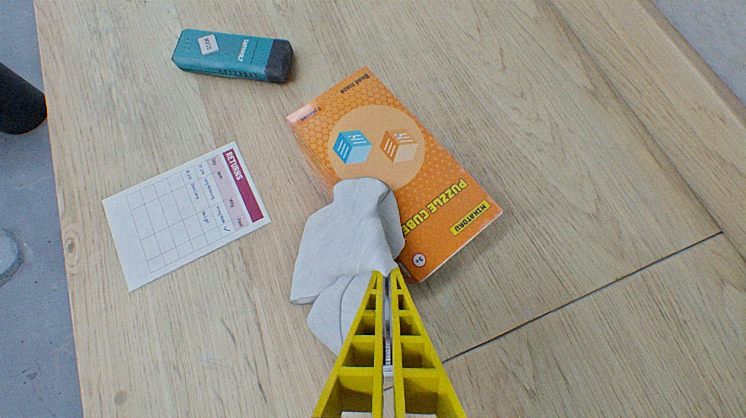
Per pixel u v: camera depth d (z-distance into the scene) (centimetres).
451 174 20.7
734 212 29.4
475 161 33.0
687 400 26.6
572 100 35.3
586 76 36.3
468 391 26.7
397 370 10.0
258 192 31.8
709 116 28.5
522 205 31.6
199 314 28.3
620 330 28.2
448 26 38.3
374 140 21.4
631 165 33.0
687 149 31.1
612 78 35.6
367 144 21.3
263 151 33.2
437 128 34.1
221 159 32.7
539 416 26.2
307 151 23.4
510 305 28.8
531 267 29.8
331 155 21.0
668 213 31.5
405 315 12.4
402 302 13.9
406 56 36.9
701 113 29.0
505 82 36.0
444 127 34.2
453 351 27.6
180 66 34.5
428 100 35.2
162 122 34.1
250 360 27.3
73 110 34.5
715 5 27.0
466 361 27.4
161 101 34.9
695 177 31.4
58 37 37.4
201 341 27.7
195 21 38.3
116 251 29.9
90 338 27.7
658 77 31.2
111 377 26.8
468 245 30.4
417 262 18.9
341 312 18.6
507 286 29.3
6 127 124.6
